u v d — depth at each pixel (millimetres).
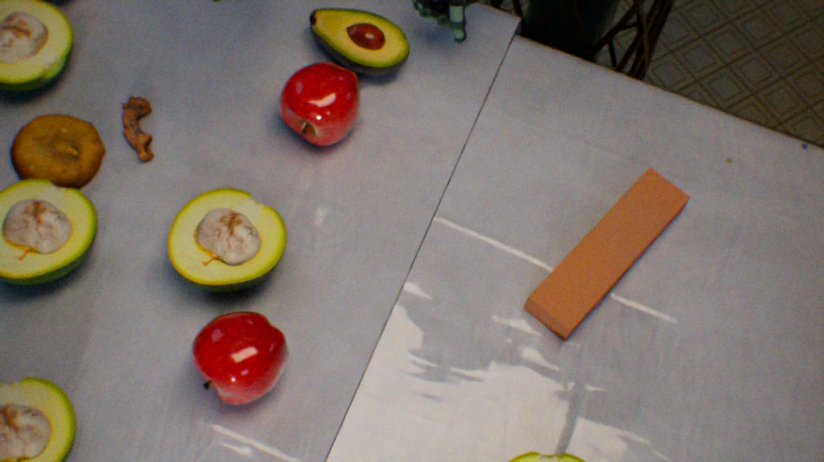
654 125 1276
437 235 1179
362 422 1077
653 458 1092
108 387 1067
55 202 1094
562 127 1261
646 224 1183
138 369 1078
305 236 1164
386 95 1256
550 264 1179
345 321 1124
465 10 1324
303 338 1111
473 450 1077
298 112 1156
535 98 1276
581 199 1220
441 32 1305
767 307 1183
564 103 1277
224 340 1019
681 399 1124
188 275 1073
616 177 1238
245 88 1240
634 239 1173
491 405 1100
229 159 1196
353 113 1175
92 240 1080
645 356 1142
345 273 1149
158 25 1267
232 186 1182
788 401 1136
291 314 1122
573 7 1410
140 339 1093
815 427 1125
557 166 1237
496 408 1099
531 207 1209
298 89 1158
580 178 1233
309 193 1188
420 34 1301
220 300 1121
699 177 1250
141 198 1164
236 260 1078
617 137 1263
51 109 1202
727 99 2244
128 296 1112
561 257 1184
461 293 1153
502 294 1157
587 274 1148
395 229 1178
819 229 1235
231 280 1076
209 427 1059
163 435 1051
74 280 1114
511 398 1105
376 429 1076
